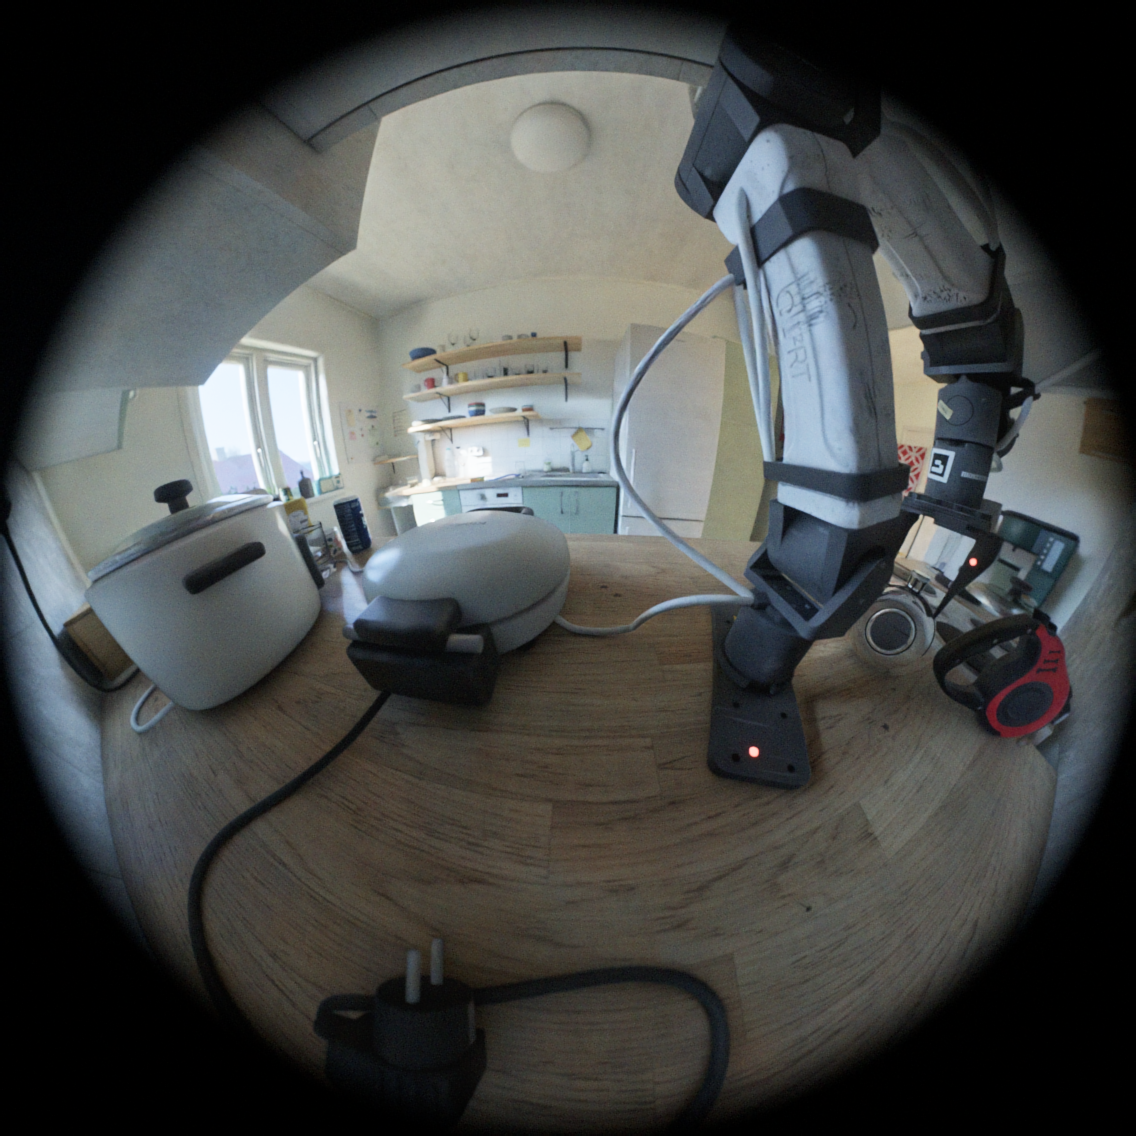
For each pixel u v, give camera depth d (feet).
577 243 2.359
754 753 0.315
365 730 0.363
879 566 0.222
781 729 0.344
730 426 4.227
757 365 0.291
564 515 4.847
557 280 3.538
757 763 0.297
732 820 0.238
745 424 4.158
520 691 0.516
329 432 3.604
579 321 4.166
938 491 0.219
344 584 0.914
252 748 0.205
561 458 5.996
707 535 5.586
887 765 0.189
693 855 0.203
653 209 1.356
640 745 0.397
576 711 0.473
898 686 0.335
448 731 0.406
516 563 0.515
